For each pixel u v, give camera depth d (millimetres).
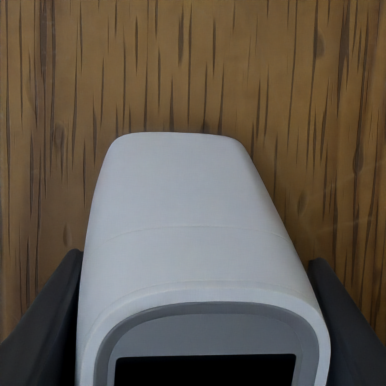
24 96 142
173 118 148
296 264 116
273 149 154
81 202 148
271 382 115
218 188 124
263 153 153
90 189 148
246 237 115
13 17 139
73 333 125
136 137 133
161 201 119
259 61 149
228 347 111
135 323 106
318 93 153
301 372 115
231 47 148
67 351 120
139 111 147
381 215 161
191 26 146
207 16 146
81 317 111
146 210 118
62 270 127
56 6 140
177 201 120
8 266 148
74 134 145
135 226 115
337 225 160
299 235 158
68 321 120
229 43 148
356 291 164
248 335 111
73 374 127
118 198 121
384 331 167
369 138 157
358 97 155
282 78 151
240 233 116
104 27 142
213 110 150
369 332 115
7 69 141
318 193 157
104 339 105
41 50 141
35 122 143
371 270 163
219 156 132
